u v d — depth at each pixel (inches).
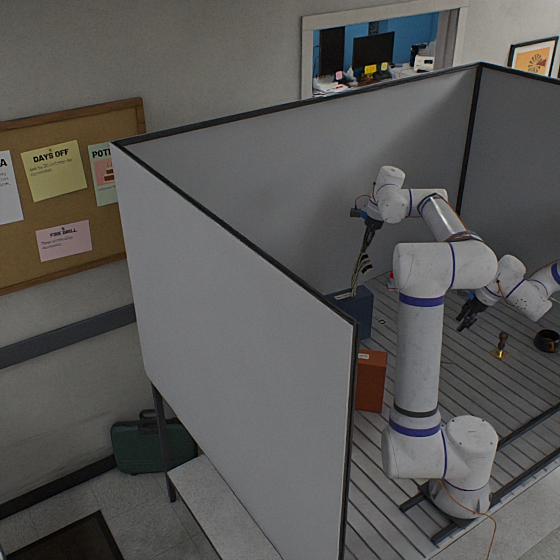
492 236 129.08
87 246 103.23
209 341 74.53
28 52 86.35
